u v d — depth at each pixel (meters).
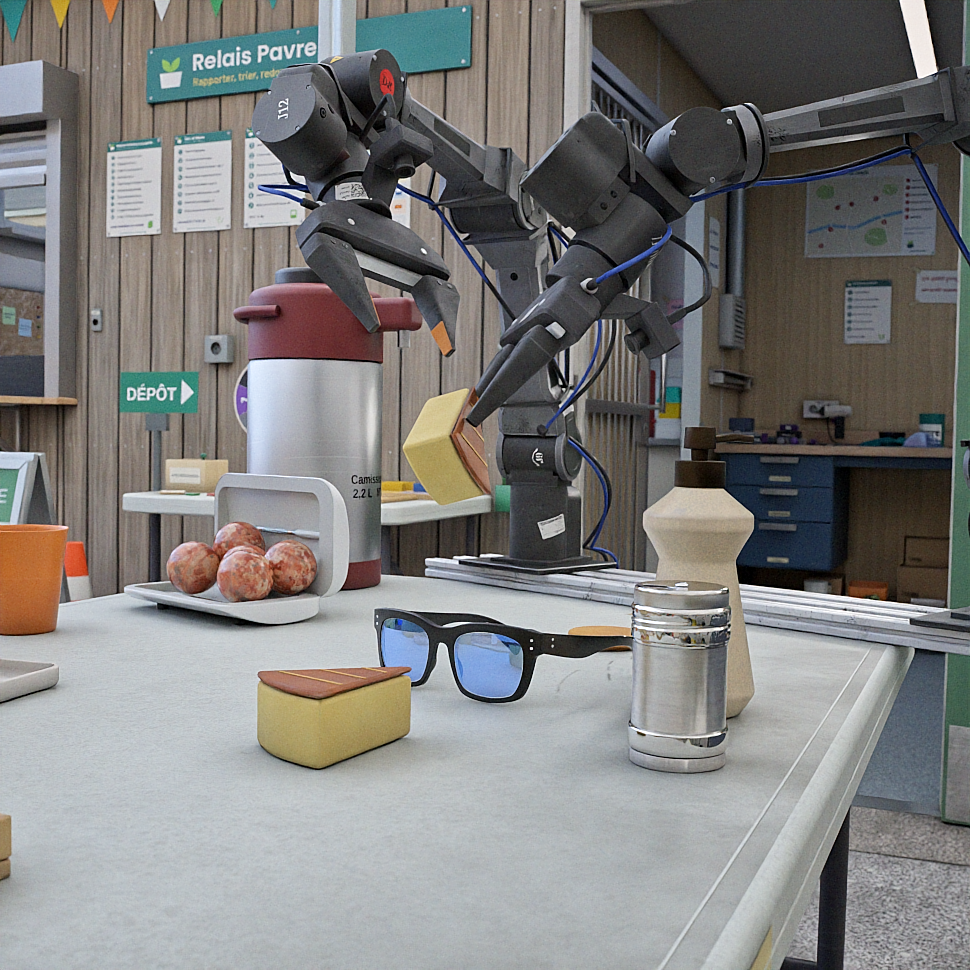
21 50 3.990
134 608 1.149
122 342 3.864
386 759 0.636
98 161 3.879
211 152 3.704
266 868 0.474
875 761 3.454
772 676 0.874
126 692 0.784
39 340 5.624
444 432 0.824
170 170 3.770
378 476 1.343
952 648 0.973
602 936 0.415
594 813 0.551
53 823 0.521
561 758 0.644
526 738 0.685
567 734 0.696
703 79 5.093
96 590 3.940
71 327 3.918
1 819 0.452
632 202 0.879
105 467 3.908
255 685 0.814
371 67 0.984
